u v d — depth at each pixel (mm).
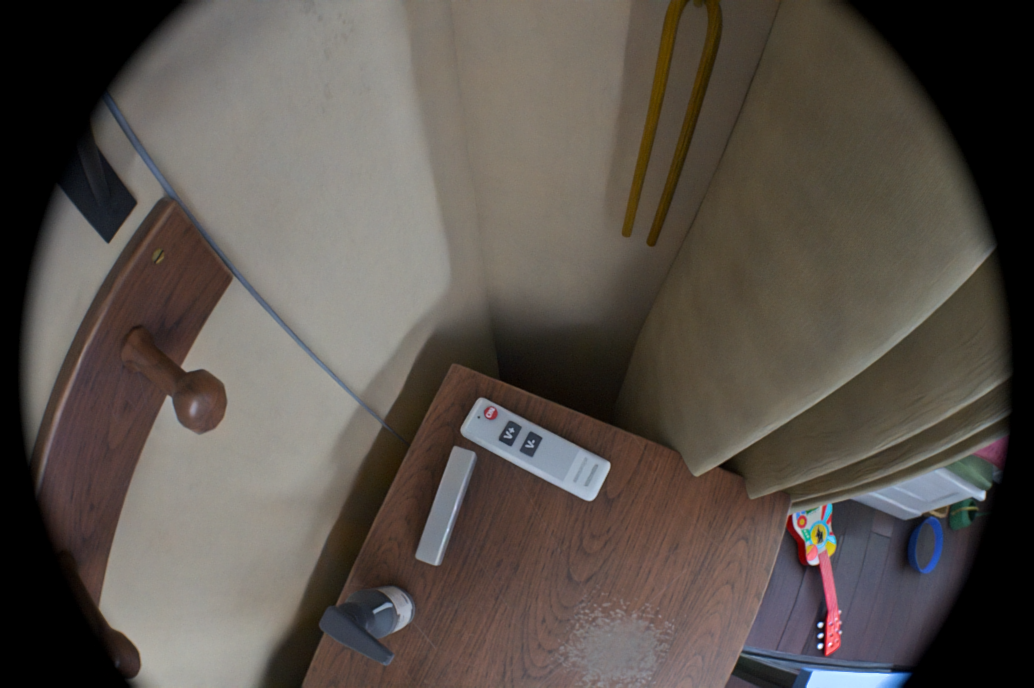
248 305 253
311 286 312
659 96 270
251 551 329
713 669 351
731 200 256
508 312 767
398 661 366
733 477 430
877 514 1076
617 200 443
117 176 118
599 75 315
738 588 384
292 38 177
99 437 140
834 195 155
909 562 964
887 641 883
